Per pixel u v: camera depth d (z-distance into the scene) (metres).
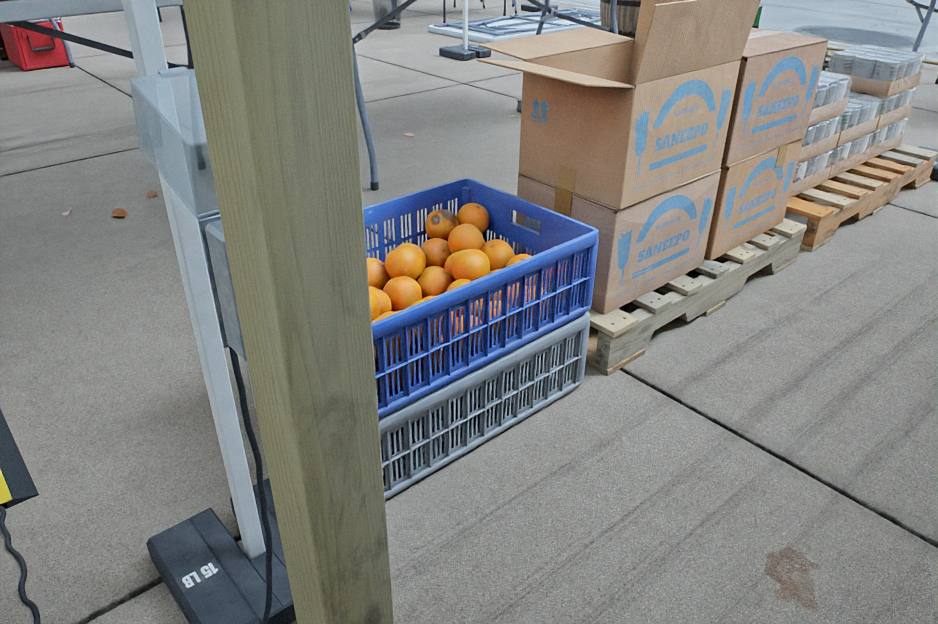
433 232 1.546
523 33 5.333
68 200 2.499
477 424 1.364
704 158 1.628
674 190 1.597
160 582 1.125
